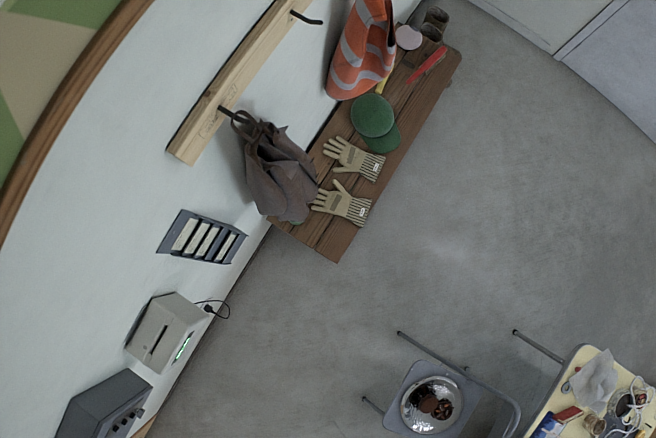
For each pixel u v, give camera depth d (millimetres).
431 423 1783
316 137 1963
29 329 526
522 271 2303
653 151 2362
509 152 2357
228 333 2280
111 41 369
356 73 1226
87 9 320
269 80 945
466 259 2310
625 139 2367
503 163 2352
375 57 1255
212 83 681
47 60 313
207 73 655
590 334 2270
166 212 839
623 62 1976
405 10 2063
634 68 1943
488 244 2316
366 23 953
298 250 2315
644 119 2251
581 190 2340
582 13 1881
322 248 1849
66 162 443
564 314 2281
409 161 2352
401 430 1796
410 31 1825
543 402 1534
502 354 2266
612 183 2344
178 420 2238
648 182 2345
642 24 1611
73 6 301
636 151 2361
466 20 2424
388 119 1793
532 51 2410
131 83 481
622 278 2296
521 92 2387
